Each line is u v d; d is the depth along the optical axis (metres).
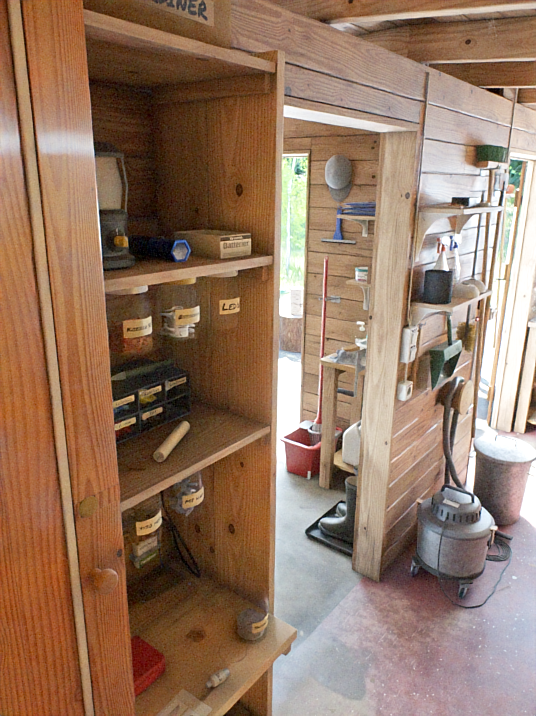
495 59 1.900
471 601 2.568
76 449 0.734
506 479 3.053
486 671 2.200
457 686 2.132
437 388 2.642
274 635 1.199
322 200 3.518
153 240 0.959
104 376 0.747
